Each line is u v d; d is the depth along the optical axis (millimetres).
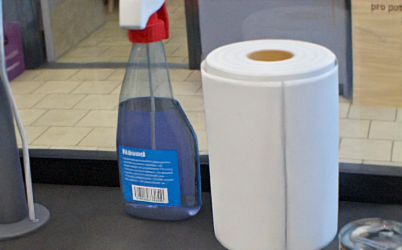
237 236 835
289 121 760
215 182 837
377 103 3520
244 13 3588
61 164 1028
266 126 765
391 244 772
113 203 975
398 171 911
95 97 3922
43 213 954
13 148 901
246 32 3629
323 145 788
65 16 4644
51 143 3426
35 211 958
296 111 757
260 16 3572
